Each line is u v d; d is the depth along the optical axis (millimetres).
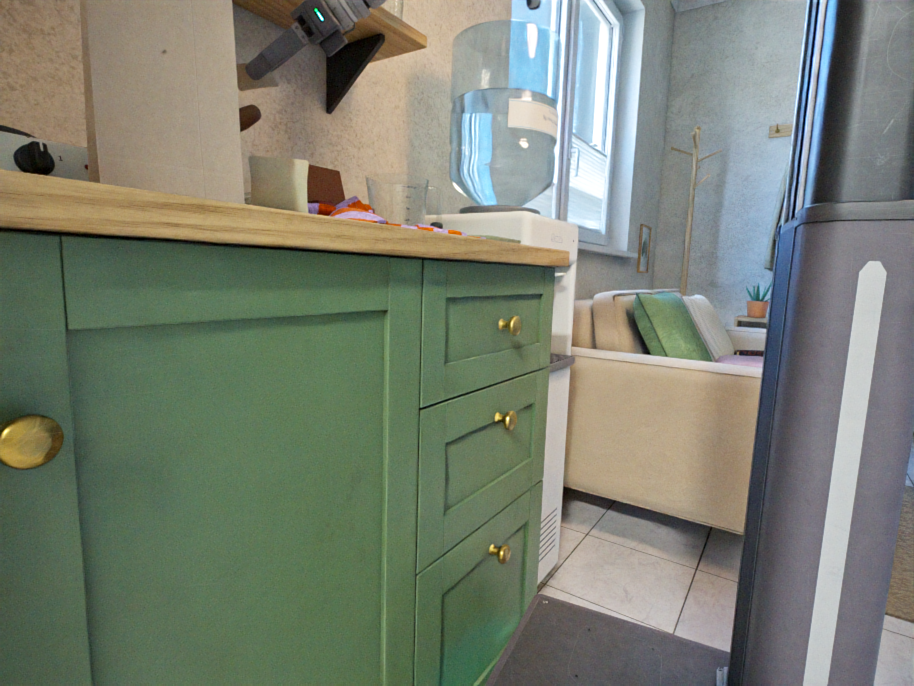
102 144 359
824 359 449
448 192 1445
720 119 3251
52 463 321
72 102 698
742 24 3137
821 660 474
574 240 1298
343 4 720
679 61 3349
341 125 1096
